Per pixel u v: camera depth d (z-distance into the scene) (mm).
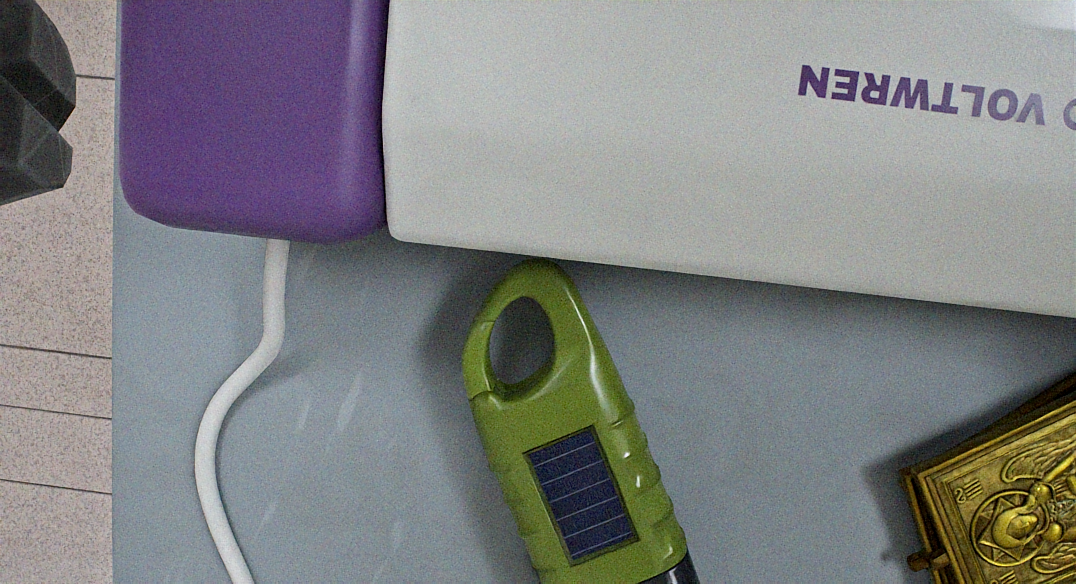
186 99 186
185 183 190
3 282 1033
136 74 187
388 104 185
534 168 191
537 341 284
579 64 182
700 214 195
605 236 201
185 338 288
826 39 179
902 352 280
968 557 277
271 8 182
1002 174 183
